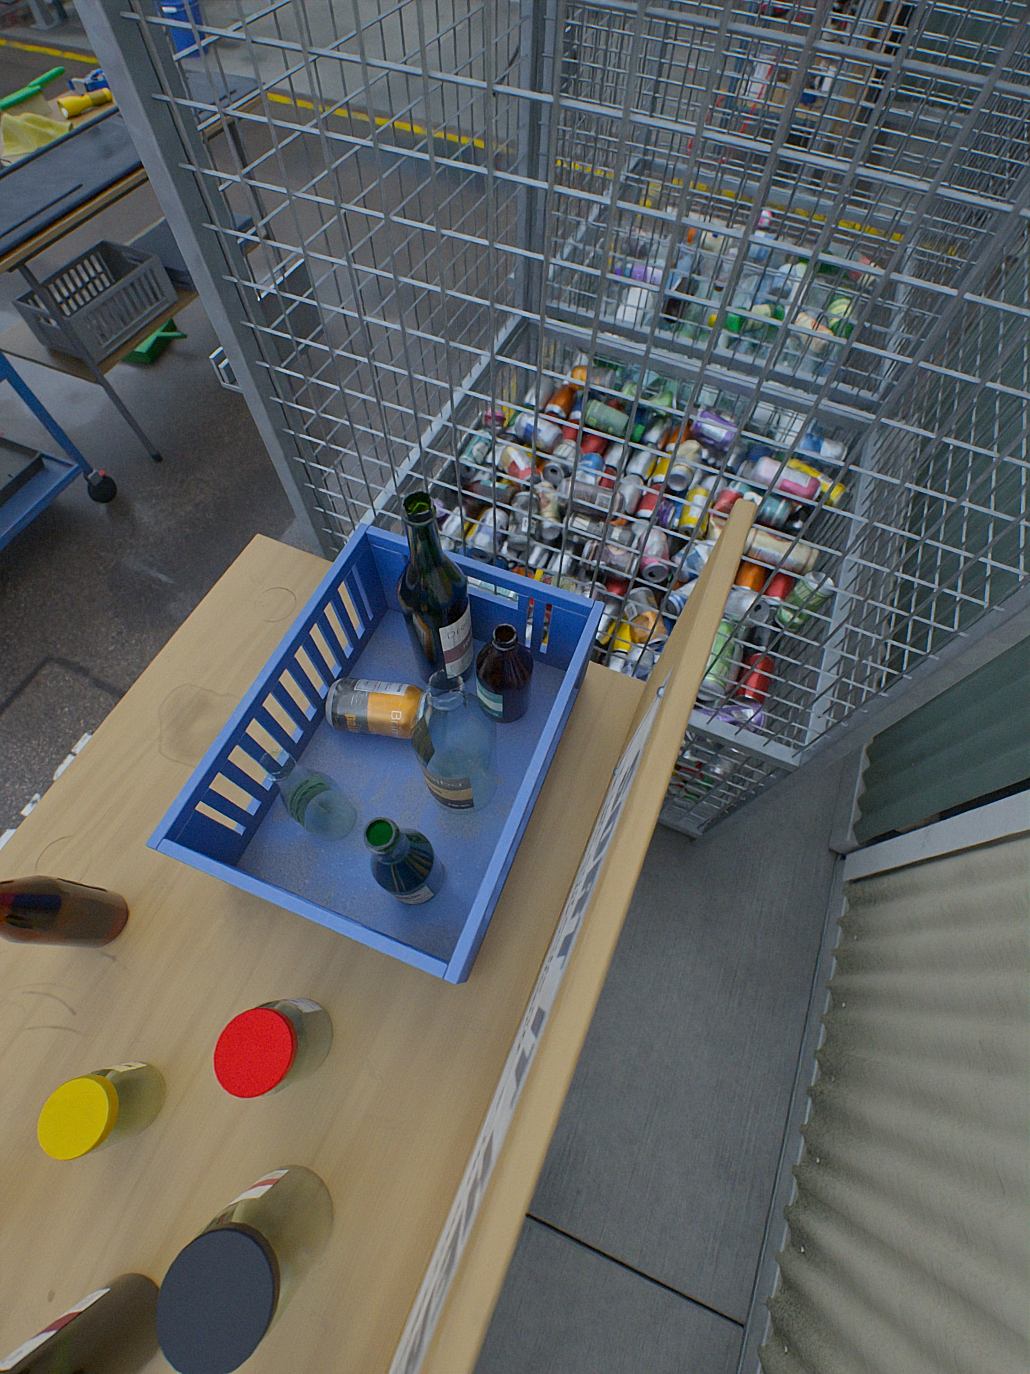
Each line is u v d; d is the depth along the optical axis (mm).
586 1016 308
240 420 2208
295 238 2789
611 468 1442
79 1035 581
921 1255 815
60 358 1854
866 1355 837
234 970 613
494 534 800
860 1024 1169
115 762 710
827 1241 1008
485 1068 581
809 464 1466
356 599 705
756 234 1847
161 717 739
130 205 2894
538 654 760
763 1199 1210
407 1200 532
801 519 1377
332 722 681
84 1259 504
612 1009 1363
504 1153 290
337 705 672
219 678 766
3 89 3499
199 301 2540
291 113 3411
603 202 425
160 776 704
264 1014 492
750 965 1414
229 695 755
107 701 1673
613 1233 1178
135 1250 508
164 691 755
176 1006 596
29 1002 592
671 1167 1231
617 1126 1261
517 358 1568
